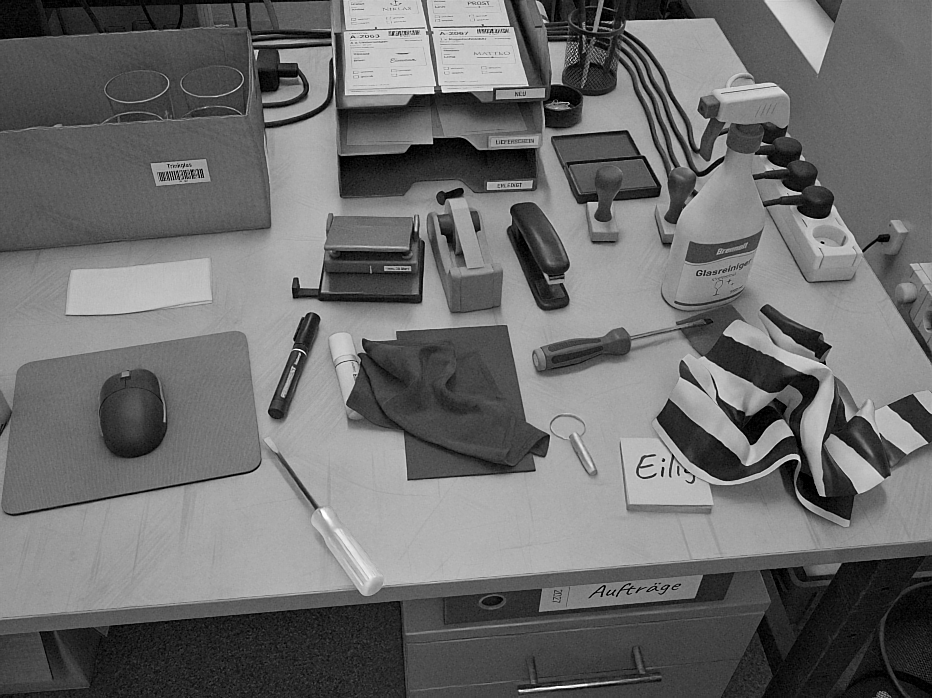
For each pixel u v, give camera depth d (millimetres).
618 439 895
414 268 1023
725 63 1417
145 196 1048
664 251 1097
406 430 886
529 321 1007
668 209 1125
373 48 1152
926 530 830
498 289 999
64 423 887
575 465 872
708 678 1182
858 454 840
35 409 898
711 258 966
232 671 1596
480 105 1187
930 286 1682
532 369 957
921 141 1749
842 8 2007
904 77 1792
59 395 912
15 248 1066
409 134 1137
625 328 1003
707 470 850
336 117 1086
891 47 1830
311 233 1104
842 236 1066
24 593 765
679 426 858
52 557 789
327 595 776
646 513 836
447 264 1021
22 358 950
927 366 974
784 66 2301
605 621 1038
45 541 800
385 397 904
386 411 891
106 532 808
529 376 950
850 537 823
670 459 864
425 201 1154
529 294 1038
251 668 1600
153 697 1561
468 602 990
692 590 1024
